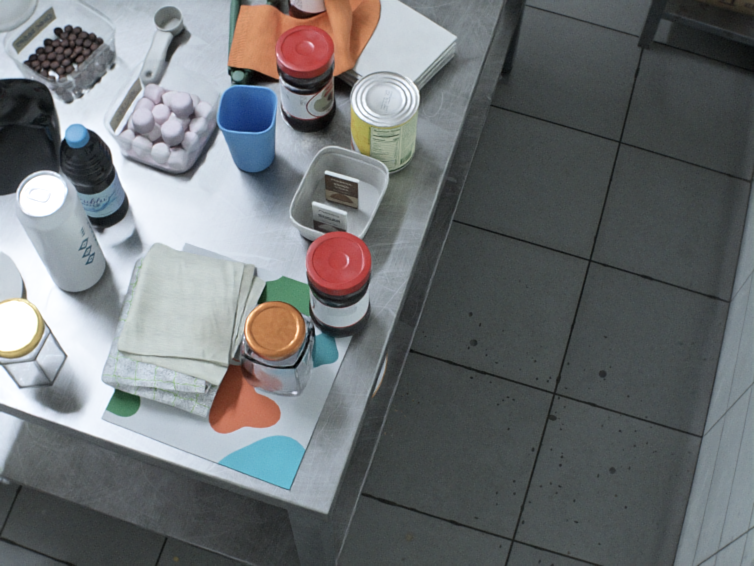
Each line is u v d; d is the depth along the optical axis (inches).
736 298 85.32
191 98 51.05
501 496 80.81
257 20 53.82
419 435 82.67
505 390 84.16
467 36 55.00
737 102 95.28
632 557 78.96
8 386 47.22
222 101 48.71
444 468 81.65
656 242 89.44
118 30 55.03
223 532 69.26
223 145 52.24
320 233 48.37
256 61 53.13
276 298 48.94
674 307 87.10
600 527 79.88
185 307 47.25
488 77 83.47
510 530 79.78
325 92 50.13
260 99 49.59
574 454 82.14
